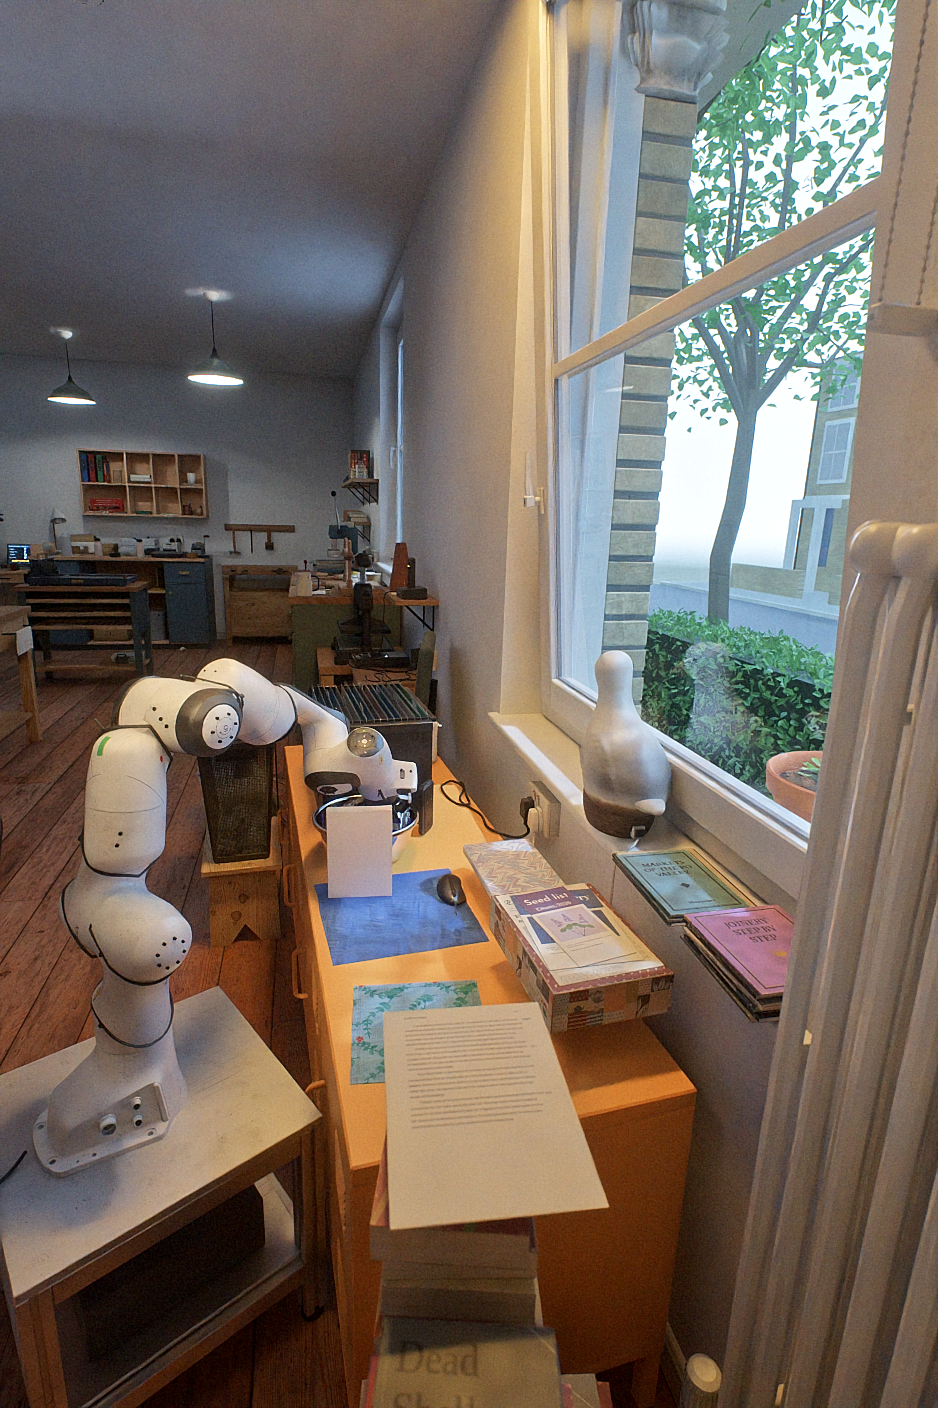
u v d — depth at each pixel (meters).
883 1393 0.593
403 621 4.134
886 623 0.568
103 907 1.045
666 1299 1.074
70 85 2.374
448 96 2.373
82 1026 1.930
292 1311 1.258
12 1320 1.109
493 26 1.990
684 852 1.223
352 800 1.708
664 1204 1.019
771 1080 0.721
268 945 2.311
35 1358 0.914
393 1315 0.512
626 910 1.303
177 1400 1.129
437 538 3.024
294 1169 1.176
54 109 2.521
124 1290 1.057
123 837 1.013
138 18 2.039
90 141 2.734
